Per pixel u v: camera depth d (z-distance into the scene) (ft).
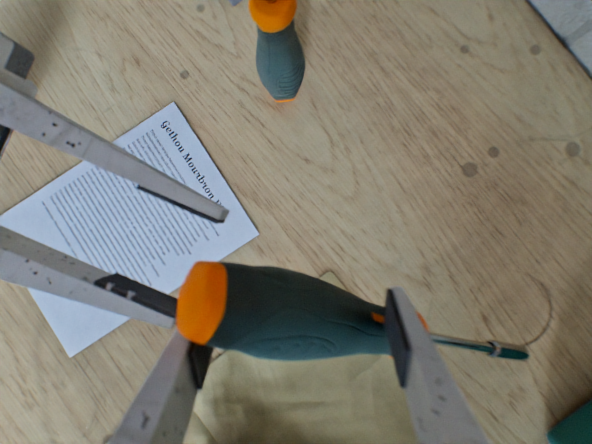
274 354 0.412
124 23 0.998
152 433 0.313
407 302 0.453
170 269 0.971
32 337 0.982
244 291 0.382
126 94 0.992
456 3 0.973
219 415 0.954
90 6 1.002
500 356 0.722
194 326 0.366
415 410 0.380
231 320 0.370
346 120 0.973
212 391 0.956
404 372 0.407
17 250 0.451
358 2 0.981
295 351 0.420
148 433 0.313
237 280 0.384
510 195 0.955
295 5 0.633
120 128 0.990
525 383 0.942
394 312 0.442
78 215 0.982
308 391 0.949
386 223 0.963
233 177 0.978
